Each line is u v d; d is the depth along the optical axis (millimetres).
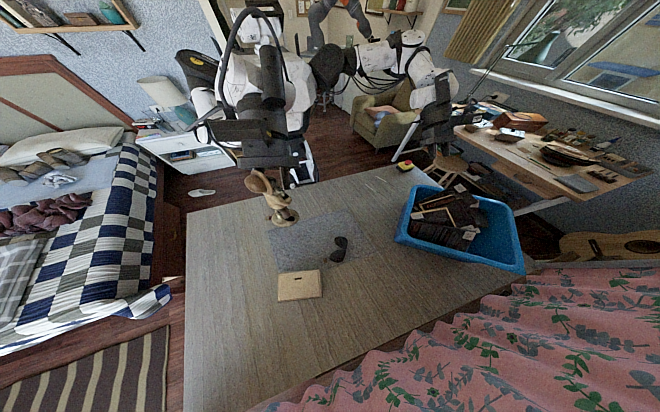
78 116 1322
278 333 513
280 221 410
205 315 540
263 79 253
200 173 1920
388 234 722
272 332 514
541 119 1139
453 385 312
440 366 359
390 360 443
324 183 908
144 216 1143
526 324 418
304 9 2702
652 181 978
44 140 1211
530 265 644
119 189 1086
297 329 519
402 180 926
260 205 814
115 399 863
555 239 1439
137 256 959
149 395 871
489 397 261
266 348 492
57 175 1063
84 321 775
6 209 951
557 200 923
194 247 681
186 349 489
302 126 695
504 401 246
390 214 786
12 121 1227
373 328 522
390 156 2137
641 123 908
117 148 1332
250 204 817
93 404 852
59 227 895
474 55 1398
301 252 667
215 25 1148
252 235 715
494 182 1604
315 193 864
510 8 1131
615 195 1110
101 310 709
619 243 1033
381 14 1990
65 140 1172
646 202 1023
